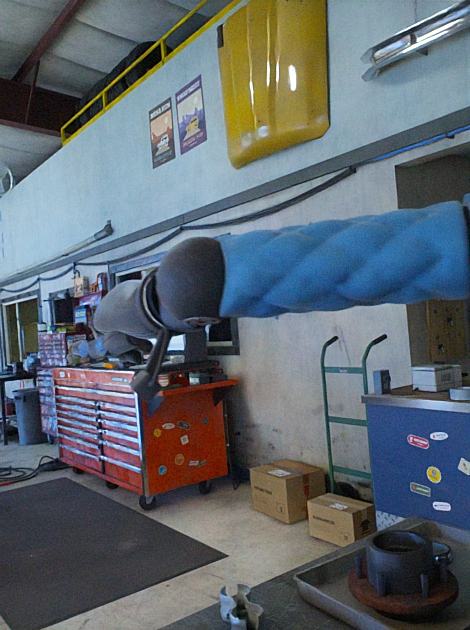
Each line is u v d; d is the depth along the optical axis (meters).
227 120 4.545
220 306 0.434
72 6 6.030
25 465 6.080
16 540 3.838
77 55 7.236
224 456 4.552
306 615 0.983
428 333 3.583
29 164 11.519
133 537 3.722
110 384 4.446
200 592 2.900
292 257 0.406
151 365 0.471
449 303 3.716
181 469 4.309
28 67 7.297
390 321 3.566
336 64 3.776
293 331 4.282
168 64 5.437
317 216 4.009
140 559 3.360
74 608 2.827
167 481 4.232
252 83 4.165
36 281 8.840
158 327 0.505
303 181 4.064
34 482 5.342
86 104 7.363
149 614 2.719
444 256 0.377
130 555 3.431
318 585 1.074
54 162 7.983
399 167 3.500
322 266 0.398
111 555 3.454
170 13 6.362
